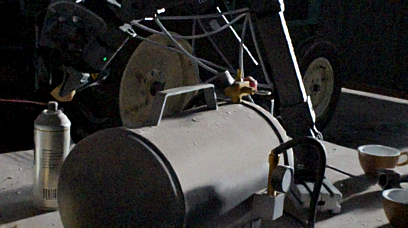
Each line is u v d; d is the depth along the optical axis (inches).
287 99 64.02
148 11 64.25
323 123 239.11
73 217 45.94
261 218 59.52
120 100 167.71
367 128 253.23
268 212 50.36
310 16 250.97
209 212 46.35
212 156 47.45
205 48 184.98
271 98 81.76
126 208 43.68
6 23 197.97
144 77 175.27
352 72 316.57
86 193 44.93
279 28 63.04
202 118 50.40
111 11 65.24
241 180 49.18
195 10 77.96
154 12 64.19
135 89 174.39
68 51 73.62
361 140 236.80
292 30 251.58
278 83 63.89
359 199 65.41
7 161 69.60
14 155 71.60
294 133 63.87
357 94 311.68
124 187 43.67
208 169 46.60
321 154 50.03
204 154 46.99
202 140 47.79
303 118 63.53
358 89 313.67
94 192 44.58
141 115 178.06
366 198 65.78
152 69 176.81
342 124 256.67
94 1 65.05
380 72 308.95
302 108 63.76
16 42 187.54
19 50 176.19
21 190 62.15
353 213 61.84
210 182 46.41
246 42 233.89
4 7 184.61
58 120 57.21
